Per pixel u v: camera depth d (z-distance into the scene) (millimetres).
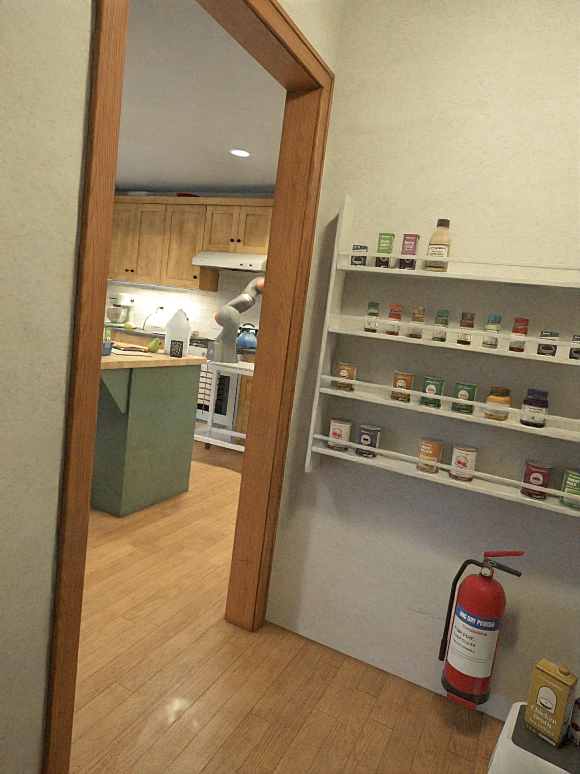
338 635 2013
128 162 4530
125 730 1525
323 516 2011
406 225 1799
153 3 2030
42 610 1095
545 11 1572
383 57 1799
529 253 1632
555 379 1621
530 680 1709
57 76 918
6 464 959
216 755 1480
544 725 1391
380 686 1848
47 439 1031
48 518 1067
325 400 1941
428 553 1835
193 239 5062
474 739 1659
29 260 930
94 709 1588
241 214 4793
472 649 1620
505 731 1420
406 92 1771
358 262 1793
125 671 1764
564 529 1636
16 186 885
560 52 1561
